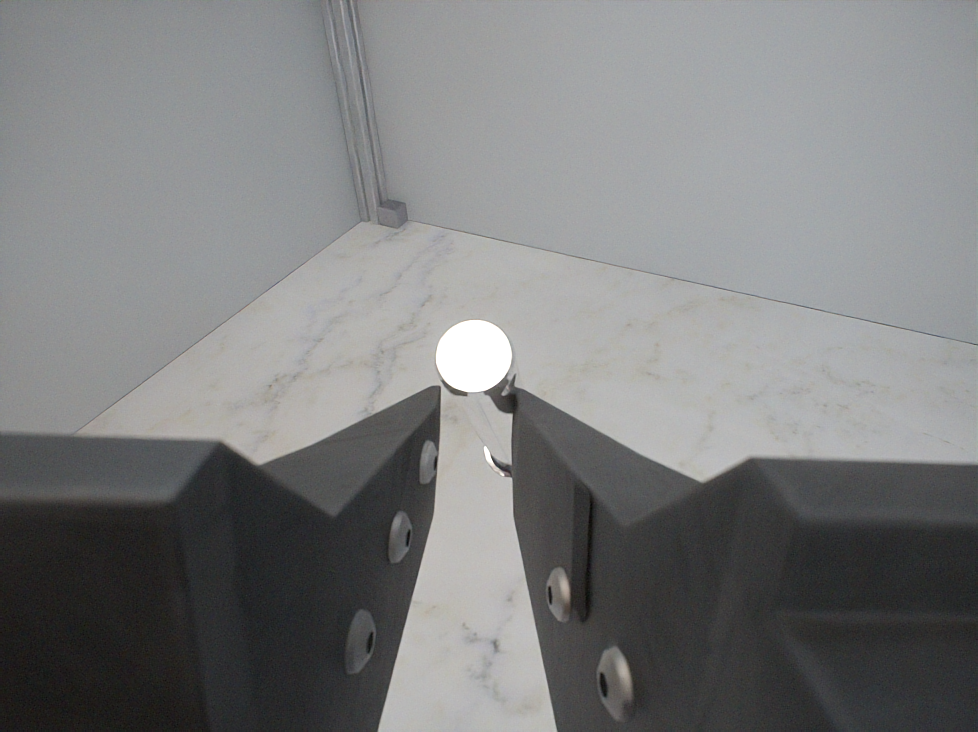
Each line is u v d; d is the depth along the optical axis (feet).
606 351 2.199
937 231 2.014
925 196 1.971
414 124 2.632
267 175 2.385
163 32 1.885
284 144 2.418
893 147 1.931
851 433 1.882
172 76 1.947
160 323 2.146
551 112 2.342
